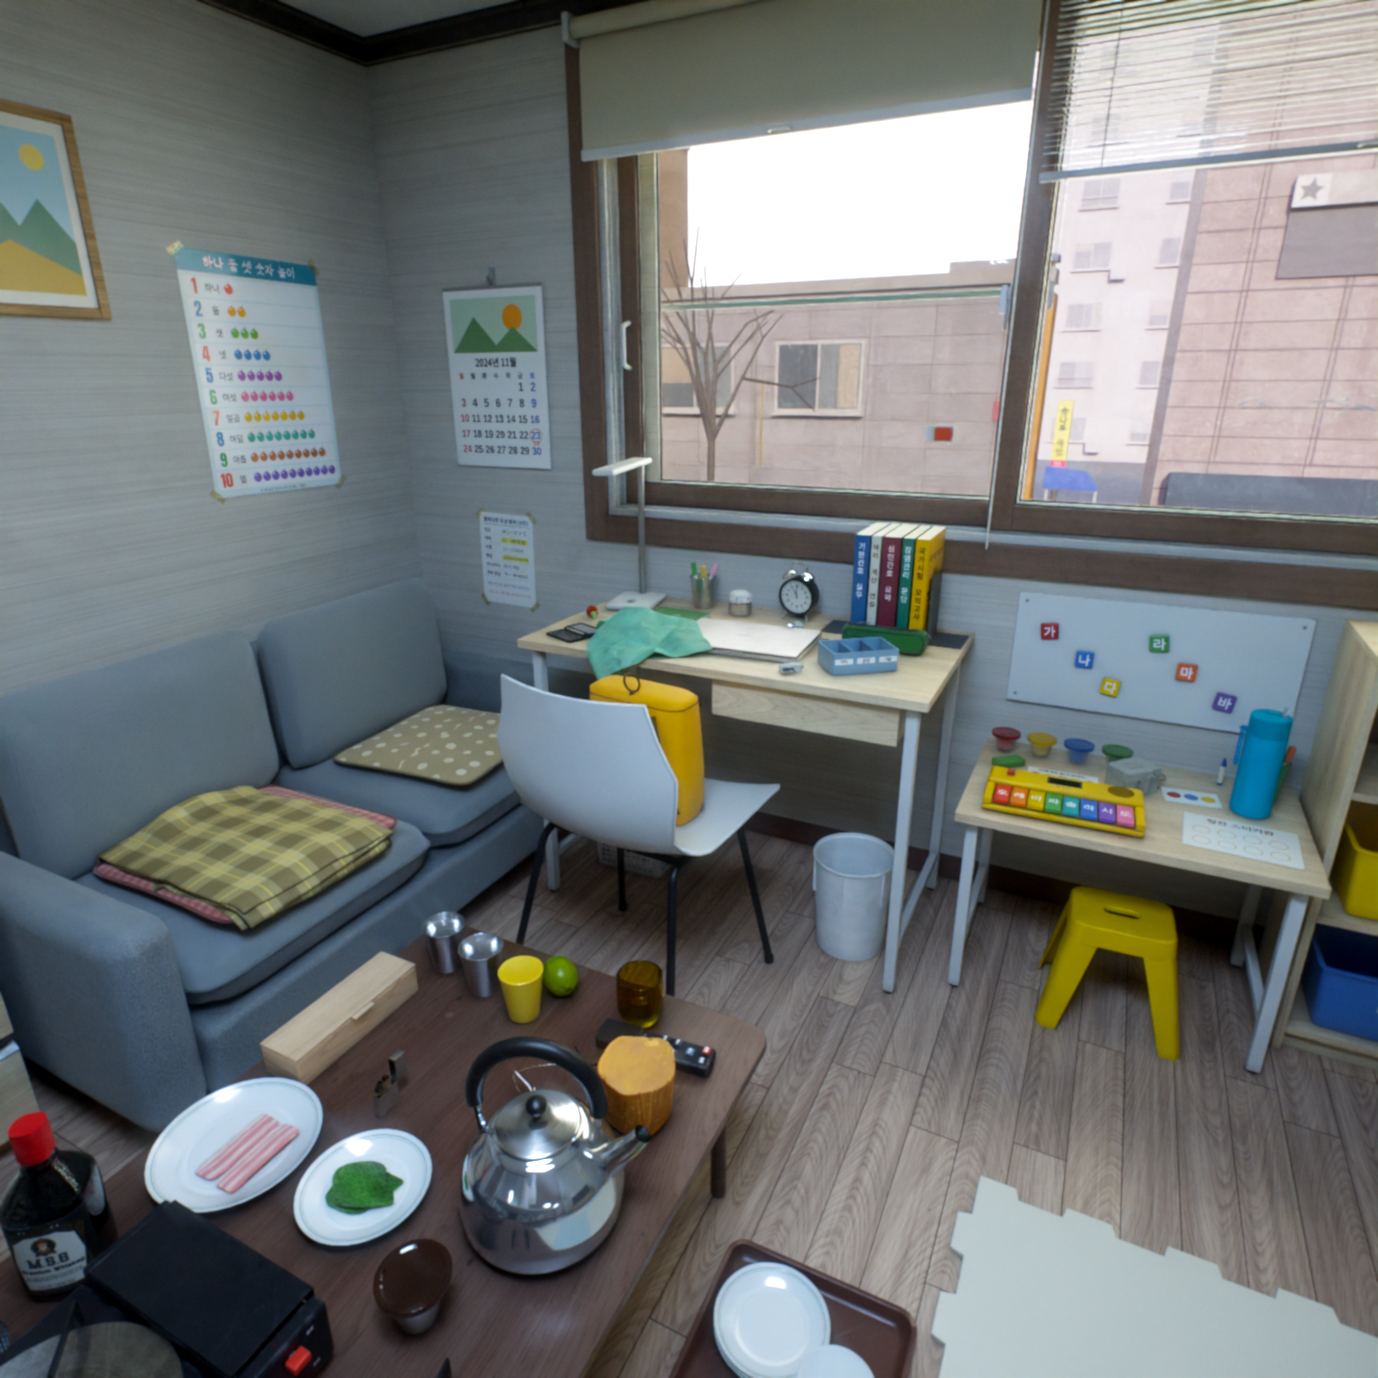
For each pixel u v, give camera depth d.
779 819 2.616
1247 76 1.597
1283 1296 1.311
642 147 2.146
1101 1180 1.513
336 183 2.451
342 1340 0.957
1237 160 1.629
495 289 2.495
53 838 1.705
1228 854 1.662
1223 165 1.656
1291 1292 1.326
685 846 1.698
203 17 2.058
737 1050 1.364
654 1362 1.238
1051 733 2.170
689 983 2.010
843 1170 1.535
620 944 2.150
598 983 1.517
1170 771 2.009
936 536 2.001
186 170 2.075
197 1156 1.177
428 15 2.256
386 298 2.670
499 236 2.452
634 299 2.382
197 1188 1.129
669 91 2.084
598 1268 1.032
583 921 2.242
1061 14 1.744
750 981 2.015
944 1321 1.280
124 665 1.830
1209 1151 1.567
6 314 1.792
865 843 2.159
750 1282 1.318
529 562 2.751
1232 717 1.962
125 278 1.988
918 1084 1.720
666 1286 1.342
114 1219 1.058
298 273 2.382
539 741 1.630
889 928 1.917
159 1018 1.440
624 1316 1.299
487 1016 1.440
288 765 2.333
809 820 2.570
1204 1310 1.292
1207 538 1.905
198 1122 1.224
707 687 2.592
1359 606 1.788
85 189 1.869
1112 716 2.092
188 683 1.910
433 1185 1.140
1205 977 2.018
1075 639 2.065
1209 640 1.937
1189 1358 1.229
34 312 1.820
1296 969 1.737
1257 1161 1.547
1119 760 1.923
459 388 2.657
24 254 1.793
